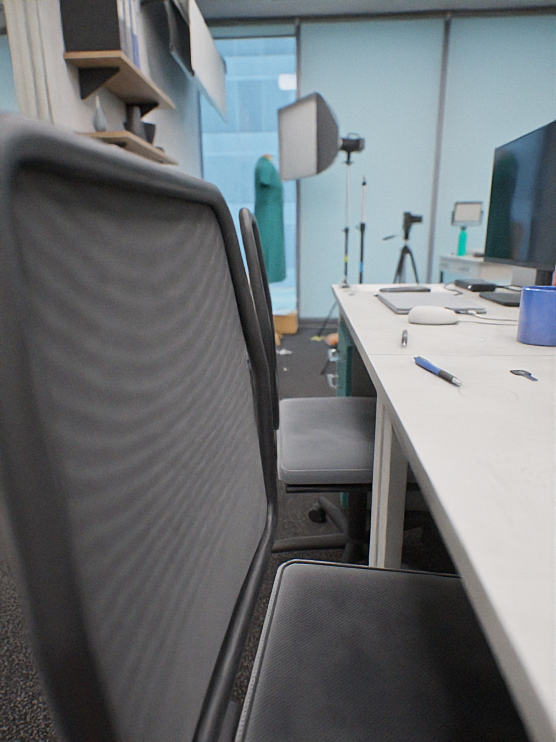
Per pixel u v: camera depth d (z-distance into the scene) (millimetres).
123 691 278
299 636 566
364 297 1506
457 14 4203
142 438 344
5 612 1221
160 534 344
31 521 198
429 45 4323
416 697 501
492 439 445
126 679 282
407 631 570
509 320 1065
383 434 824
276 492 669
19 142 214
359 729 469
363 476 992
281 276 4033
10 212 226
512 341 857
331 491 1024
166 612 335
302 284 4964
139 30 3027
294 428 1198
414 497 1605
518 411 515
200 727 384
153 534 335
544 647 220
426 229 4748
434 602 614
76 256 283
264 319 909
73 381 266
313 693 501
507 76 4353
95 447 282
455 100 4429
